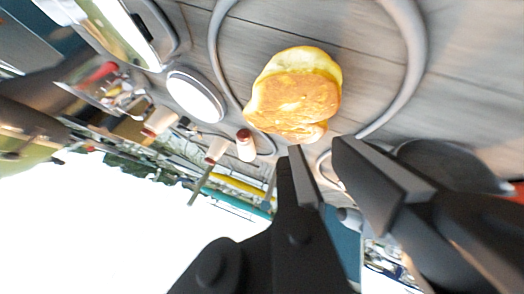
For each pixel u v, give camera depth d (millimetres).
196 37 163
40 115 391
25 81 379
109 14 106
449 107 130
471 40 91
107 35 128
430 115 143
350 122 191
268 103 146
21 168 377
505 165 162
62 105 449
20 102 374
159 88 308
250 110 176
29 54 610
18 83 371
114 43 134
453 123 142
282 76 107
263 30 131
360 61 124
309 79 104
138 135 570
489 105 118
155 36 126
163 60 143
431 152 180
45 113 420
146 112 282
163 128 390
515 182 170
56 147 428
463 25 87
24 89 377
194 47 176
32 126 370
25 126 359
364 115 173
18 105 356
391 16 92
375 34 105
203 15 138
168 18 131
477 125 135
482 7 79
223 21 136
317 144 272
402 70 118
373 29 103
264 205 2334
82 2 105
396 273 6667
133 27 110
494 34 86
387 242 1757
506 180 180
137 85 266
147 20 116
